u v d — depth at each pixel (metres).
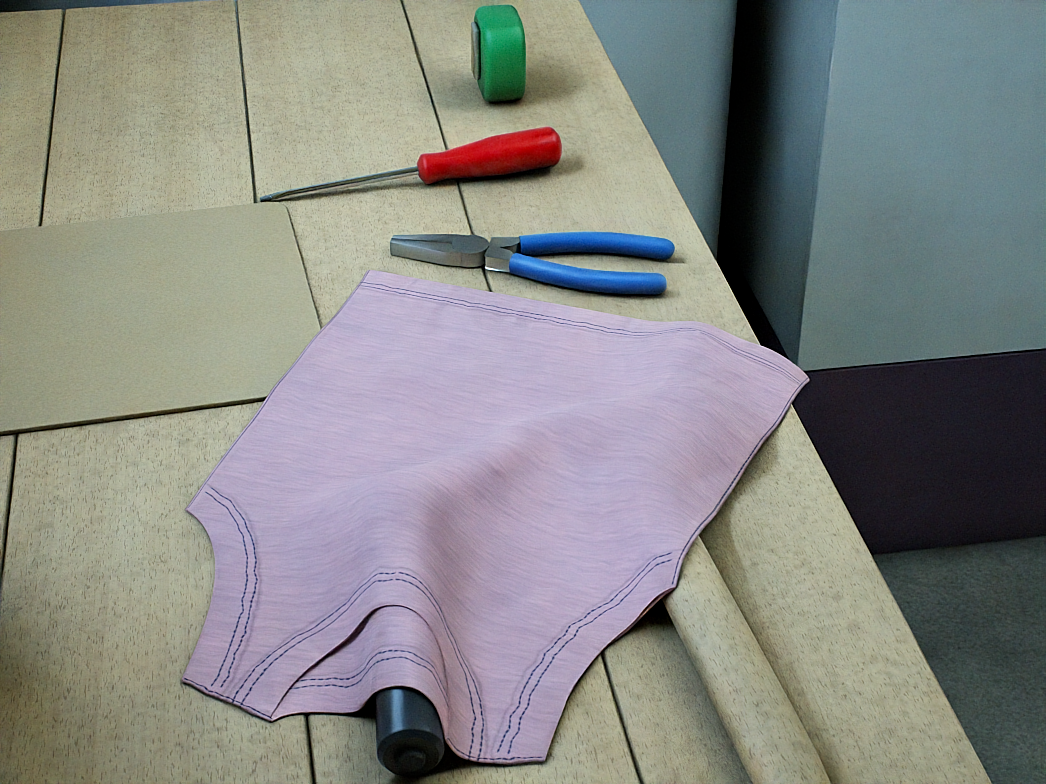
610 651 0.813
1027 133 1.923
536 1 1.472
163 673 0.799
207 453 0.939
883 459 2.152
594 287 1.073
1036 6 1.836
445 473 0.875
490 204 1.174
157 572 0.857
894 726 0.774
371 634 0.790
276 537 0.874
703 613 0.802
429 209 1.168
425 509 0.844
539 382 0.984
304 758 0.756
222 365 1.003
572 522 0.882
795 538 0.883
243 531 0.880
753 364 1.005
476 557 0.850
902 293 2.015
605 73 1.352
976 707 2.017
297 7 1.457
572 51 1.386
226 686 0.789
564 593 0.843
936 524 2.229
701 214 2.008
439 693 0.758
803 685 0.795
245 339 1.026
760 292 2.166
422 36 1.409
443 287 1.079
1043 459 2.199
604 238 1.111
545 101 1.309
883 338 2.047
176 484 0.916
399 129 1.268
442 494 0.861
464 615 0.821
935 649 2.097
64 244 1.118
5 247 1.114
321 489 0.905
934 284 2.016
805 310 2.005
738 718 0.751
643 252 1.108
